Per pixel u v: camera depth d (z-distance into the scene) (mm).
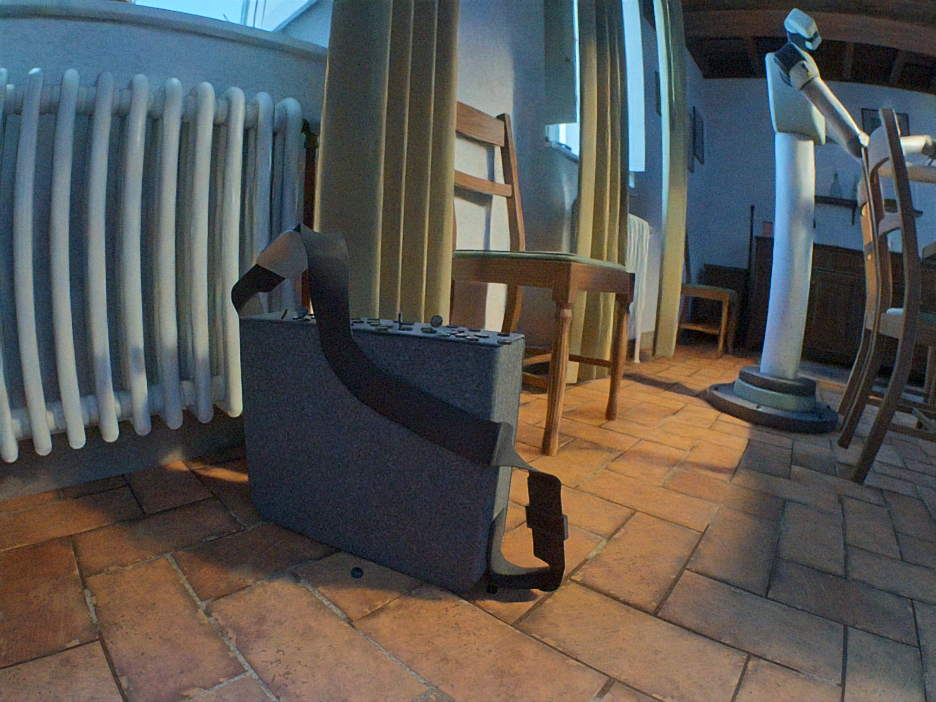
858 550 580
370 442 591
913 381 2465
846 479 871
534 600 561
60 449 730
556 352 990
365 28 705
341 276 553
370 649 472
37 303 656
